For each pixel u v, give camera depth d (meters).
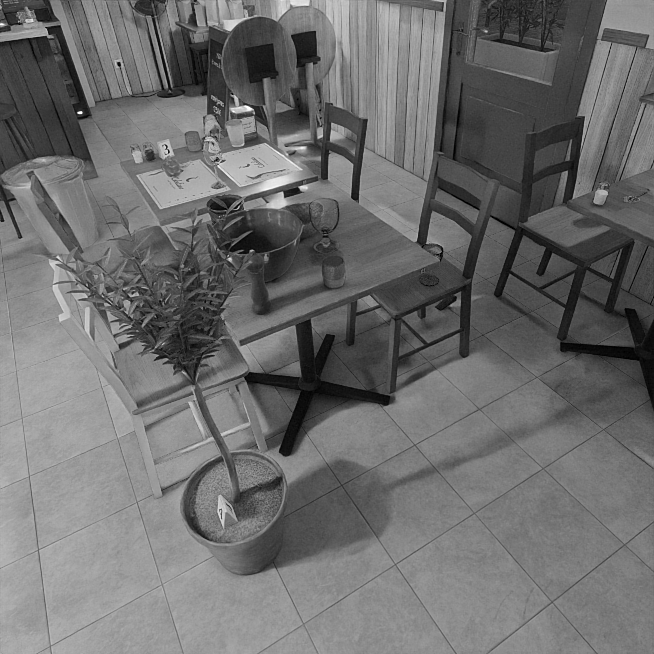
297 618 1.493
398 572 1.581
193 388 1.143
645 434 1.934
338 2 3.896
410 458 1.900
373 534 1.679
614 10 2.178
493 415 2.038
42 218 2.985
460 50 3.002
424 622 1.468
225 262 0.988
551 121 2.642
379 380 2.216
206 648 1.443
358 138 2.394
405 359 2.310
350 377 2.239
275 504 1.483
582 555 1.595
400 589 1.542
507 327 2.446
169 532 1.718
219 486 1.538
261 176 2.163
